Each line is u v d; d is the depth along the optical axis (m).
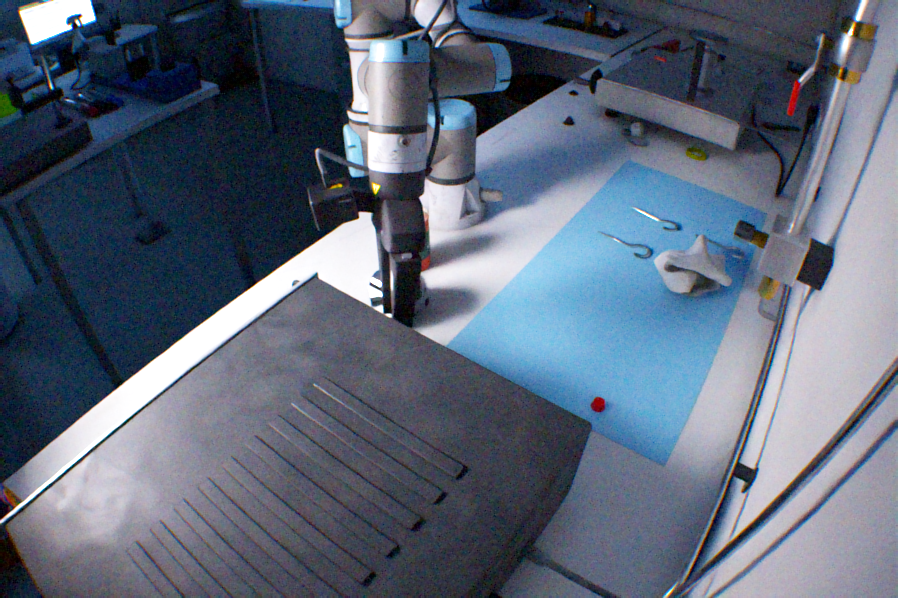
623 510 0.567
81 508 0.405
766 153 1.229
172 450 0.460
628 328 0.779
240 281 2.266
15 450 1.570
